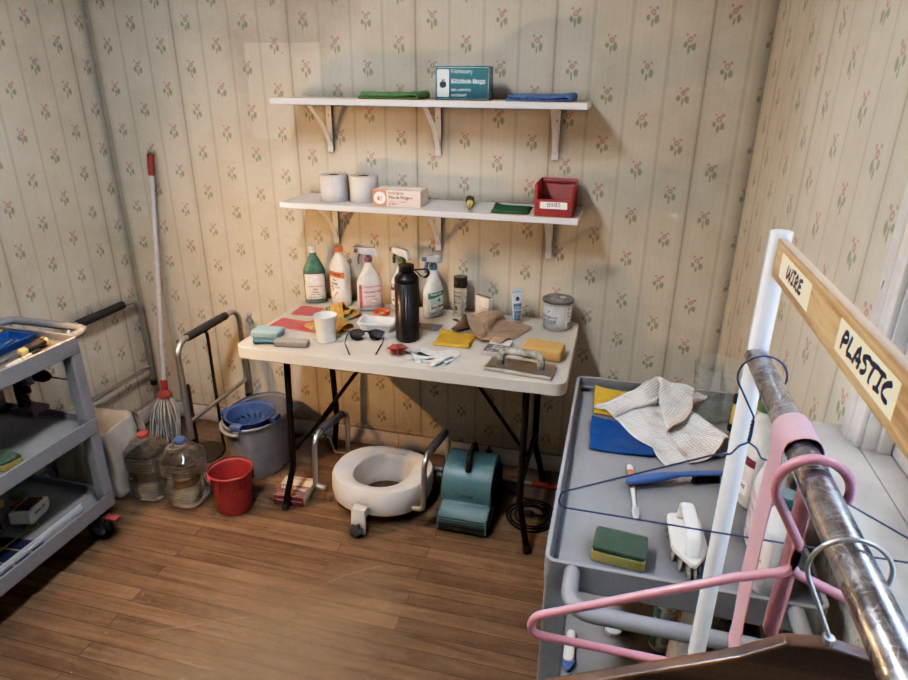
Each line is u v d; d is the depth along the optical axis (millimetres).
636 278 2462
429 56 2357
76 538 2417
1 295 2402
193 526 2488
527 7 2216
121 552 2348
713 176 2262
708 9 2084
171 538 2422
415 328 2323
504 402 2805
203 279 2970
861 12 1269
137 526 2485
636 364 2588
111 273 2920
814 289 513
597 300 2532
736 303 2205
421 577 2243
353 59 2430
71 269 2701
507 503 2641
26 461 2012
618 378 2630
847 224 1225
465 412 2874
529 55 2270
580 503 1305
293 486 2658
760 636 1371
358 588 2191
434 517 2552
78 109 2654
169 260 2979
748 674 442
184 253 2944
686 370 2545
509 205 2378
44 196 2539
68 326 2265
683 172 2282
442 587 2199
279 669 1887
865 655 417
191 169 2776
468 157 2456
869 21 1220
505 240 2538
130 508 2589
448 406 2885
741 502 1294
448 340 2344
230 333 3043
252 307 2958
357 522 2433
